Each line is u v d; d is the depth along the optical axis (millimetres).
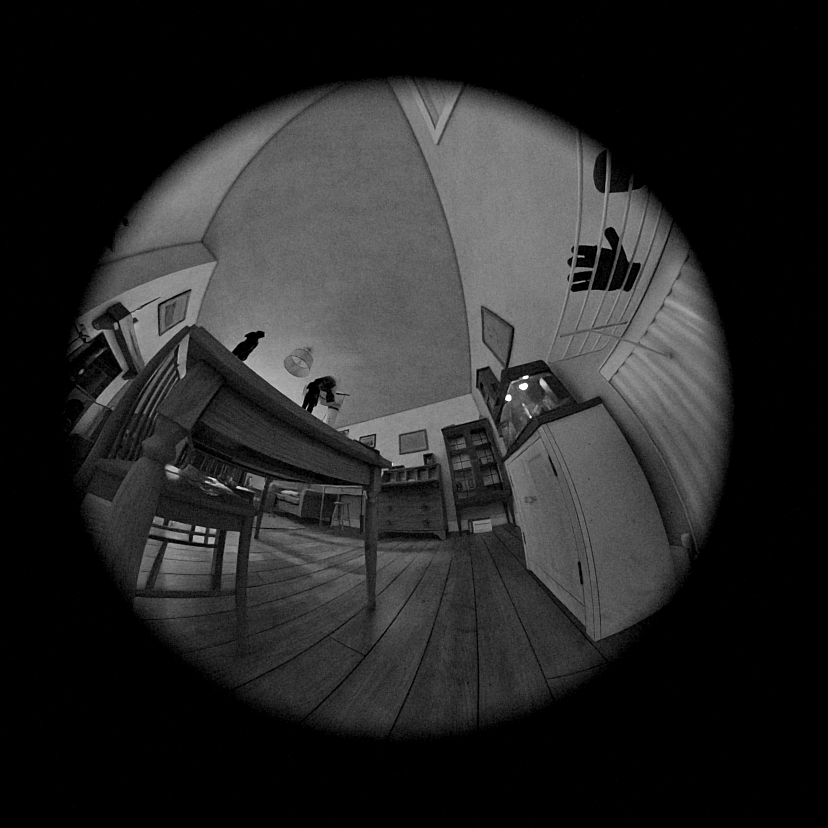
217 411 188
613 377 174
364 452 573
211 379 169
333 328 1661
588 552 118
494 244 487
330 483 778
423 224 767
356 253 980
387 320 1631
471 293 1138
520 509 563
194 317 894
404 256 1031
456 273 1143
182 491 120
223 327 1253
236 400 232
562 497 258
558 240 181
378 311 1529
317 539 1192
